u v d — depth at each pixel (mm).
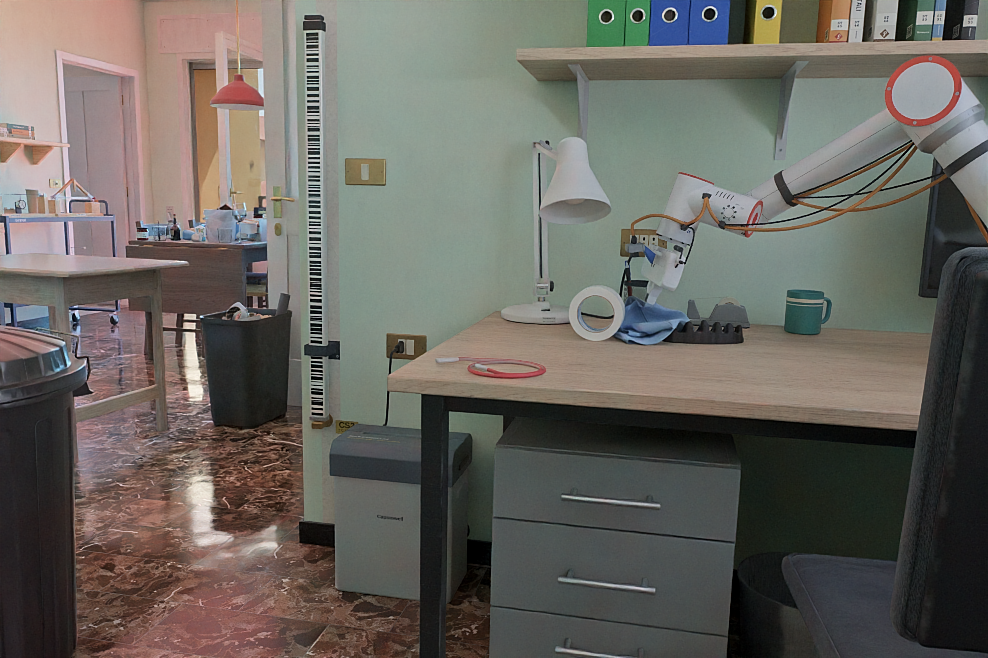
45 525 1634
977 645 819
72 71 7415
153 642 1843
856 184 1919
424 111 2117
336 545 2088
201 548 2342
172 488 2817
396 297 2216
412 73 2108
